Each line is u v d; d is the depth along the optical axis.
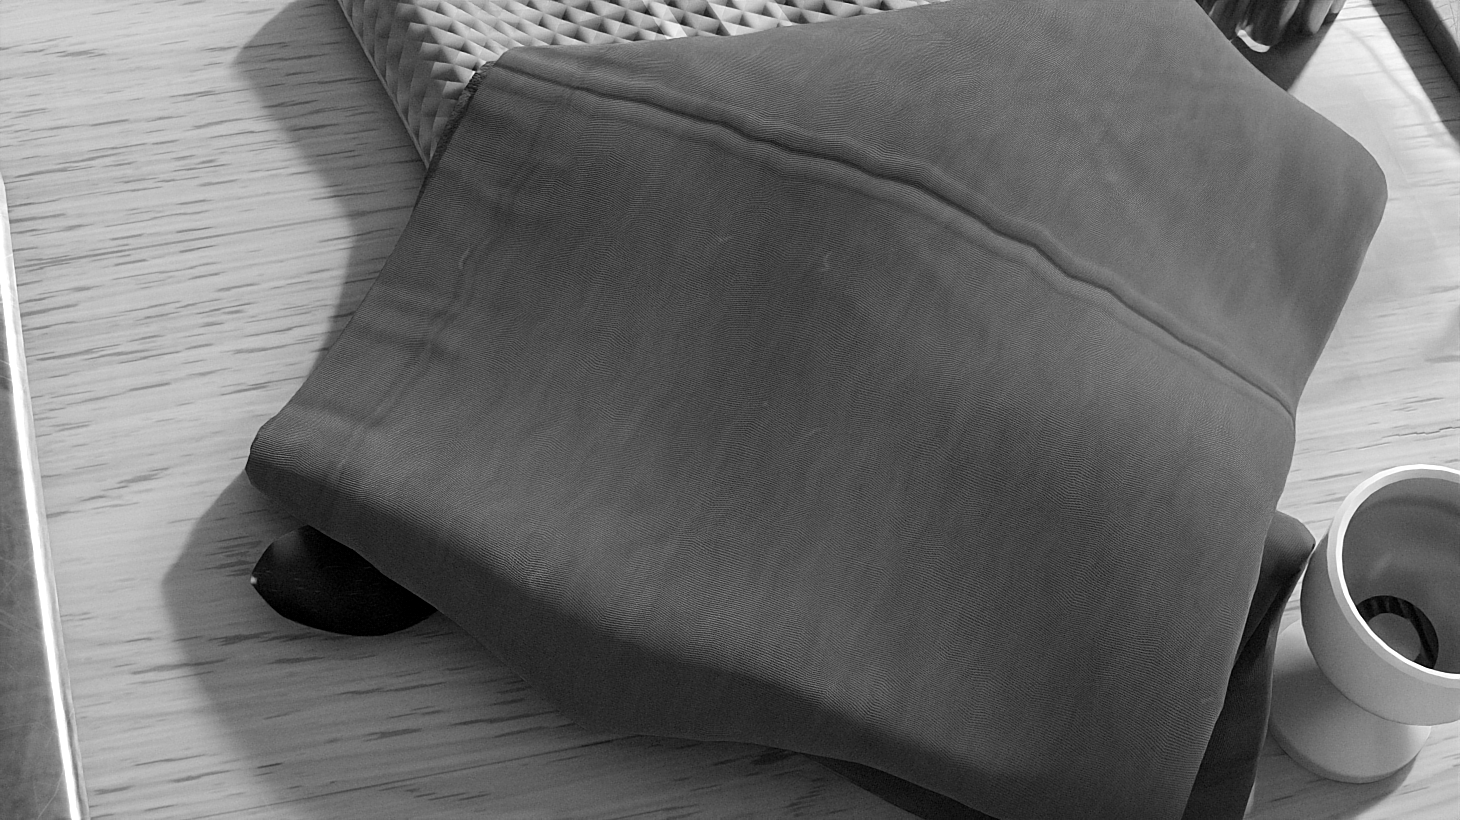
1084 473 0.474
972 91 0.515
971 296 0.493
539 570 0.470
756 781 0.484
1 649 0.476
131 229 0.536
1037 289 0.497
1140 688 0.458
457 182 0.528
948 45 0.526
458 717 0.484
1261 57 0.601
